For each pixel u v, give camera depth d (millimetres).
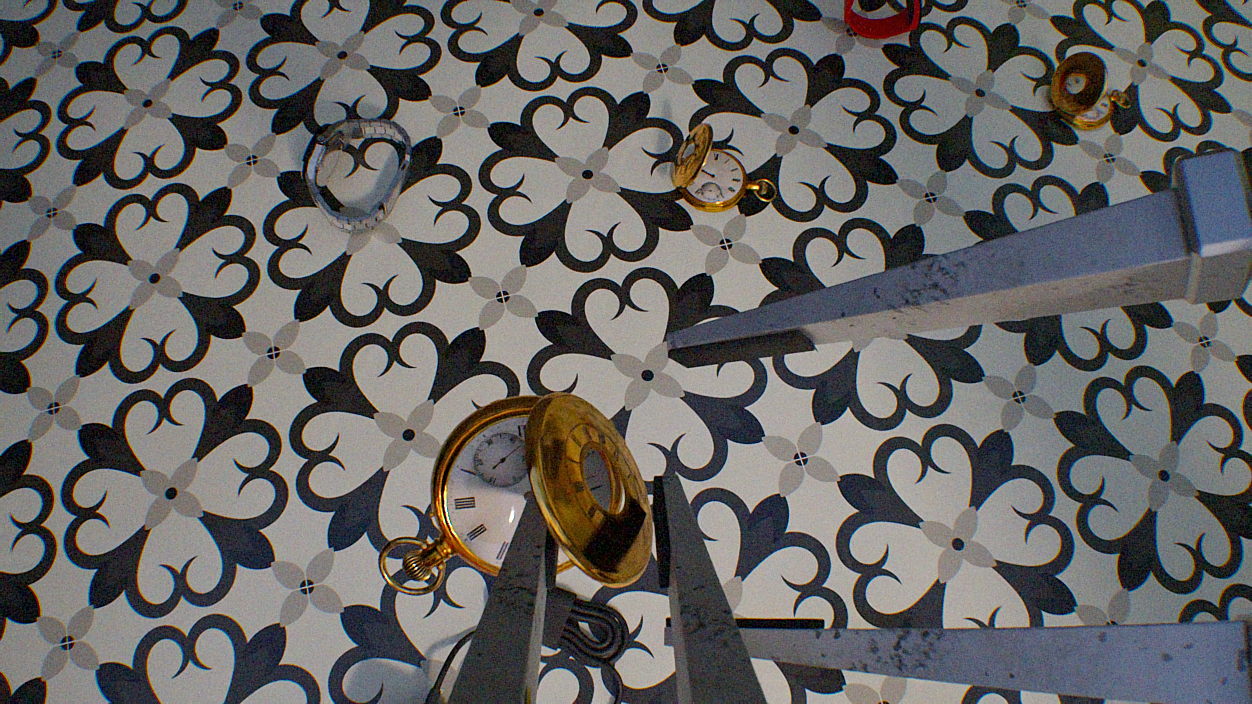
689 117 609
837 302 178
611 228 576
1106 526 506
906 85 623
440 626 483
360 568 494
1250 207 135
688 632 146
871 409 532
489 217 578
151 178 588
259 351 542
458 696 130
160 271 562
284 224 575
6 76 623
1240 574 495
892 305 171
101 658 472
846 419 530
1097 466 520
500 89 616
